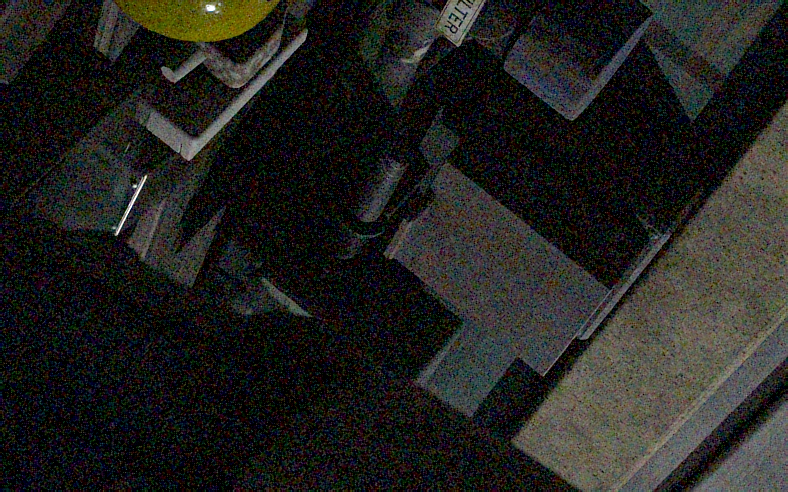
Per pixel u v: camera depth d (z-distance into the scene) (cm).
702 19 84.5
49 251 14.4
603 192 87.6
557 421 106.7
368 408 13.0
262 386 13.3
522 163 87.5
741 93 85.9
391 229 107.9
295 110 109.5
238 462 13.2
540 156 88.1
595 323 93.9
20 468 14.7
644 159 88.5
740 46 84.2
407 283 105.1
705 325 94.3
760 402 110.9
